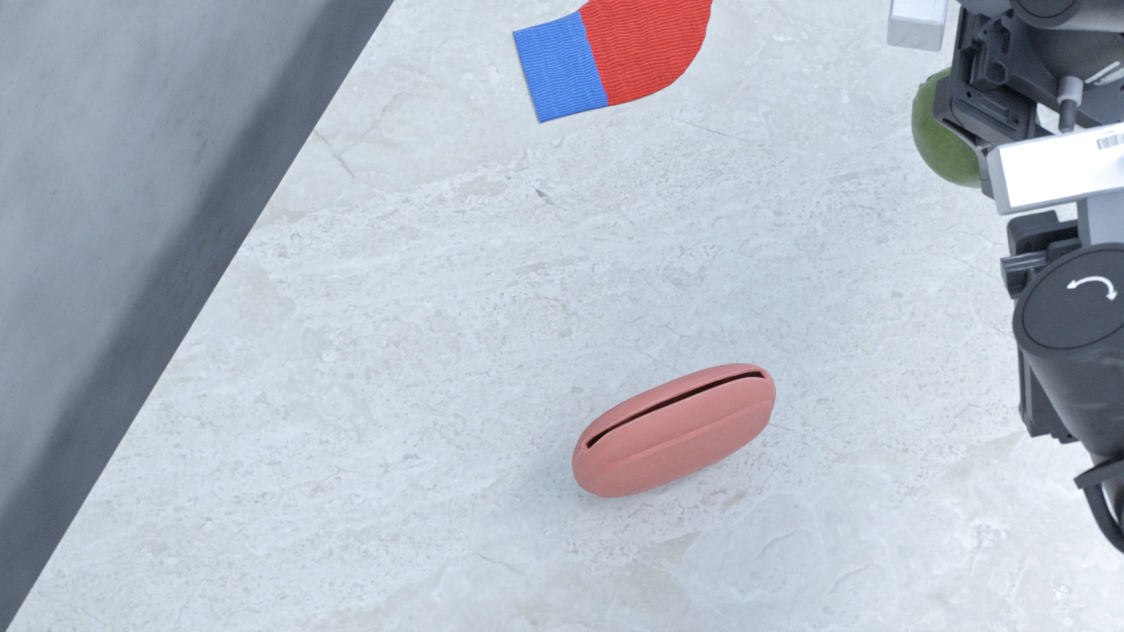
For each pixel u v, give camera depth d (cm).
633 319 120.6
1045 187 75.9
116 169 127.3
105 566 115.4
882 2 128.5
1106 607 113.2
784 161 124.4
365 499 116.7
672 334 120.2
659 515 115.9
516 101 126.3
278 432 118.3
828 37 127.6
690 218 123.0
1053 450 116.9
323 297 121.6
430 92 126.7
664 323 120.4
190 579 115.1
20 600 141.8
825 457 117.0
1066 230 80.6
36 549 140.7
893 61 126.9
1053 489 116.0
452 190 124.1
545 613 113.9
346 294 121.6
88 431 140.7
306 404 119.0
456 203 123.7
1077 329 69.6
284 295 121.7
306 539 115.8
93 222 127.4
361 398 119.0
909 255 121.8
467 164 124.7
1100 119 95.2
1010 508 115.6
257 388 119.4
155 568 115.3
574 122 125.7
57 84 115.2
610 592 114.3
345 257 122.5
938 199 123.2
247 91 141.6
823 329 120.1
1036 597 113.6
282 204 124.0
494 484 116.9
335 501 116.7
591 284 121.5
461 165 124.7
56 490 139.7
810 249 122.1
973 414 117.8
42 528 140.2
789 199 123.4
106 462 146.2
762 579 114.4
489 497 116.6
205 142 138.6
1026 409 84.7
